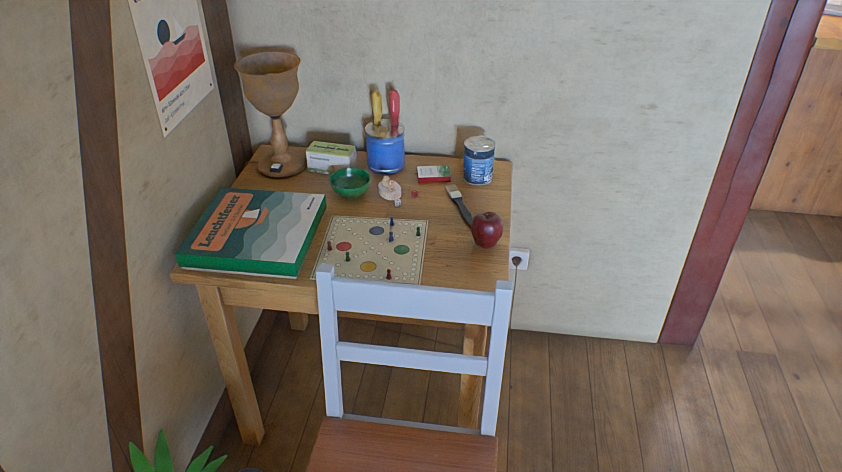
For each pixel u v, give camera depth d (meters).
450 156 1.922
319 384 2.124
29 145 1.023
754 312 2.402
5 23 0.944
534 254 2.107
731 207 1.888
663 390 2.098
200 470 1.145
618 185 1.898
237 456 1.895
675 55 1.631
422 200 1.697
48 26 1.039
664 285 2.108
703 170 1.824
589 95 1.736
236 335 1.665
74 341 1.188
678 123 1.746
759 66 1.616
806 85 2.579
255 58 1.709
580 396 2.080
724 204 1.886
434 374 2.160
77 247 1.174
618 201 1.932
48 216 1.086
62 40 1.078
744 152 1.771
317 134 1.942
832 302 2.445
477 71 1.741
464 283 1.421
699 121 1.733
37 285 1.072
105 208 1.252
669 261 2.044
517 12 1.625
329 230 1.583
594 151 1.840
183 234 1.595
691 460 1.878
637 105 1.732
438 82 1.778
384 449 1.406
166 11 1.409
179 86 1.503
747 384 2.114
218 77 1.710
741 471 1.845
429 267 1.467
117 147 1.274
